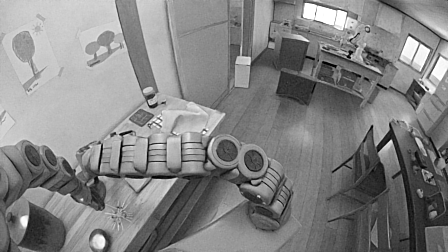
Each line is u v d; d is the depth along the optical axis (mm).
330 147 1733
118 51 764
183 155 341
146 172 313
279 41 2952
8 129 266
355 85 2518
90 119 738
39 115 426
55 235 325
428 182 457
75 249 361
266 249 429
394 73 2513
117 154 318
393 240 699
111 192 608
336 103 2410
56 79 472
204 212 1288
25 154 124
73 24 441
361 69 1925
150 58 1023
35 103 393
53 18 330
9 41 179
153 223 638
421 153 626
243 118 2164
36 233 232
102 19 573
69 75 535
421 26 1353
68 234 401
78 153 339
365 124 1999
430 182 460
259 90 2667
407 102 2590
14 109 288
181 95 1544
